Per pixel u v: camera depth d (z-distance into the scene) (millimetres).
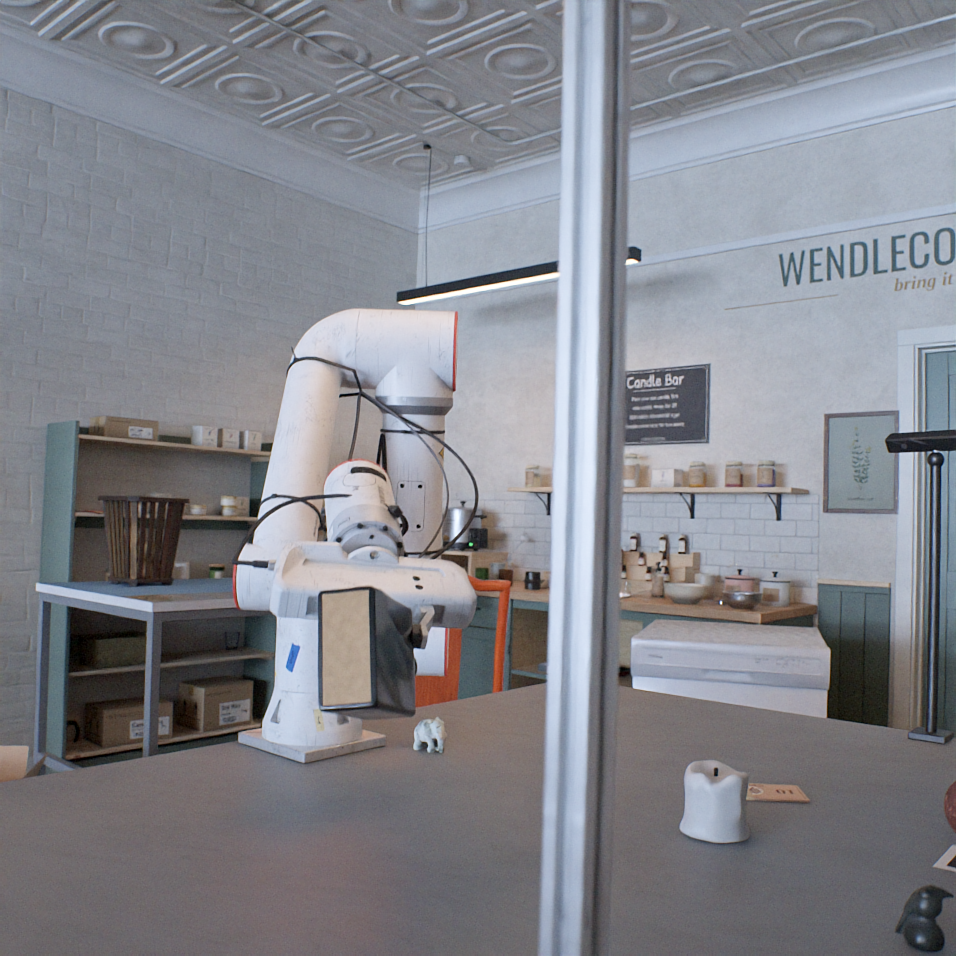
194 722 4470
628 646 4753
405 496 1311
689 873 893
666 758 1345
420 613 879
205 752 1294
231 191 4882
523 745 1403
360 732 1356
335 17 3696
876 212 4064
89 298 4276
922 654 3915
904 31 3579
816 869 908
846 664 4038
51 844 907
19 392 4025
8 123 3975
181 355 4651
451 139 4902
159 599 3266
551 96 4364
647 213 4852
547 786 343
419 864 900
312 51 3987
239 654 4630
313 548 907
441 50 3940
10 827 948
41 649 3731
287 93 4407
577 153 351
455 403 5680
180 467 4644
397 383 1289
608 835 342
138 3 3597
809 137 4268
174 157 4618
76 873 837
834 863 925
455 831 1001
